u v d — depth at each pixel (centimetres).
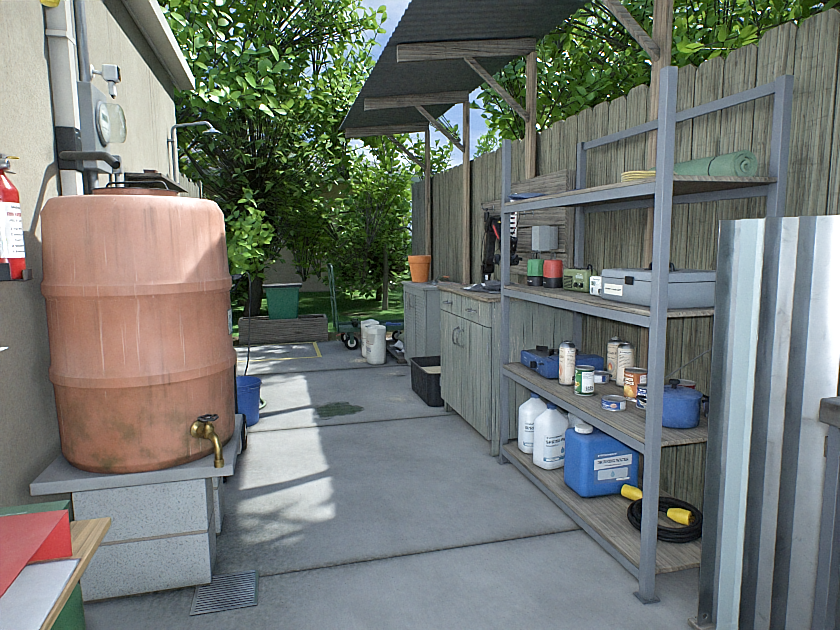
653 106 231.3
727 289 152.8
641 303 185.4
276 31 796.6
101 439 174.7
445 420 361.3
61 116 212.4
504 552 207.5
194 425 184.3
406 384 453.8
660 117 162.0
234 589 186.2
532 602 178.6
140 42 362.4
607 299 204.7
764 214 188.5
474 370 313.5
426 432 338.9
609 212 275.1
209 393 189.1
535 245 302.6
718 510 161.0
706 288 177.3
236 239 745.9
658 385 170.0
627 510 209.9
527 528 224.6
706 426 186.7
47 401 194.5
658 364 169.1
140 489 179.5
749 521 144.2
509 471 280.3
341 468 286.2
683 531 193.7
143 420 175.6
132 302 170.5
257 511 241.2
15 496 168.5
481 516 234.8
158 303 173.7
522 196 256.1
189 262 179.6
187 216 178.6
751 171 176.1
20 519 111.2
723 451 158.5
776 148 171.9
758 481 143.3
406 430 342.9
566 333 301.4
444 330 366.8
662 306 167.1
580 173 282.0
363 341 559.3
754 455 142.0
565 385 241.1
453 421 359.1
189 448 184.7
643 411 203.7
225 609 176.2
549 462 255.8
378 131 557.5
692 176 164.6
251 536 220.7
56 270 171.1
